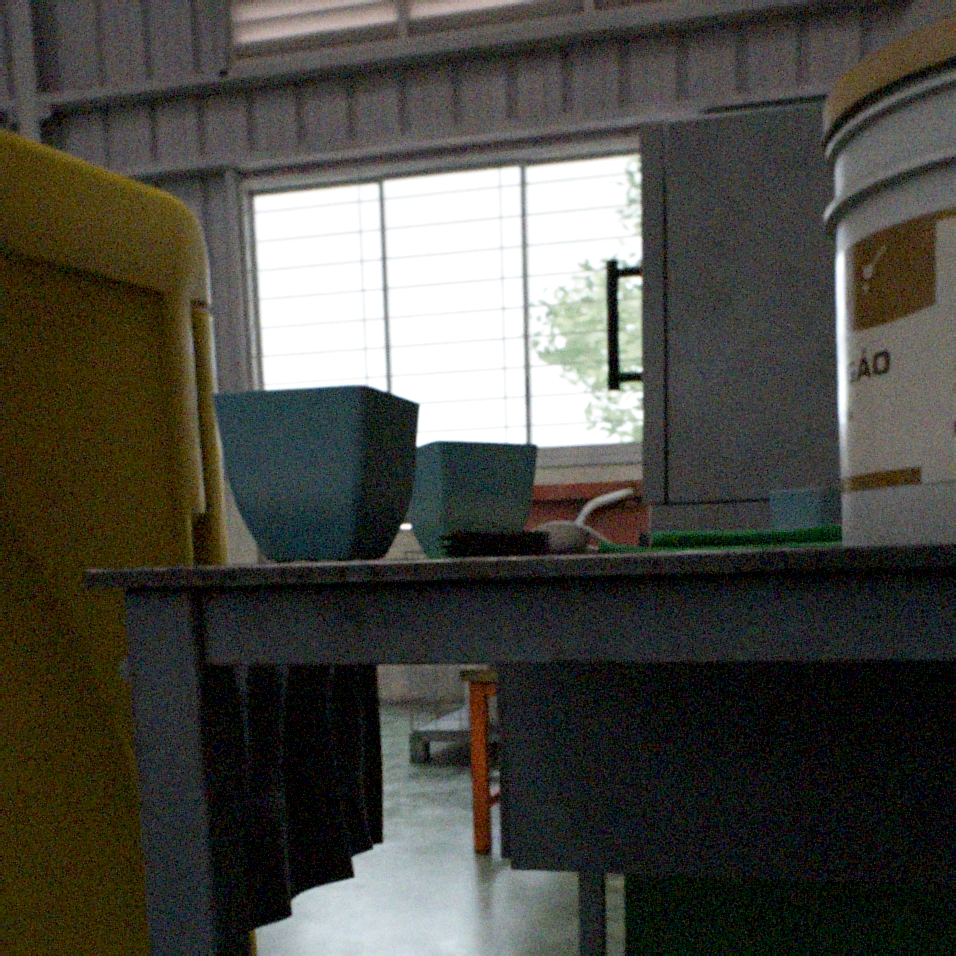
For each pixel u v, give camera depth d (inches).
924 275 21.54
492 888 119.94
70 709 55.90
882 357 22.62
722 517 72.47
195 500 61.74
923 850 50.66
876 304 22.62
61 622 55.18
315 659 22.61
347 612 22.32
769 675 51.08
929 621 19.90
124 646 58.10
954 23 20.27
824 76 256.99
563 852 54.46
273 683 33.69
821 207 68.56
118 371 57.05
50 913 55.19
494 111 274.23
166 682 23.21
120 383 57.21
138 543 58.77
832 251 68.77
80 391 54.81
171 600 22.93
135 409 58.23
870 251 22.62
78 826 56.65
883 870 51.18
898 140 21.65
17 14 291.35
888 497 22.95
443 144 275.60
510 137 272.27
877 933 73.64
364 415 23.43
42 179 51.47
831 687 50.55
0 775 52.17
